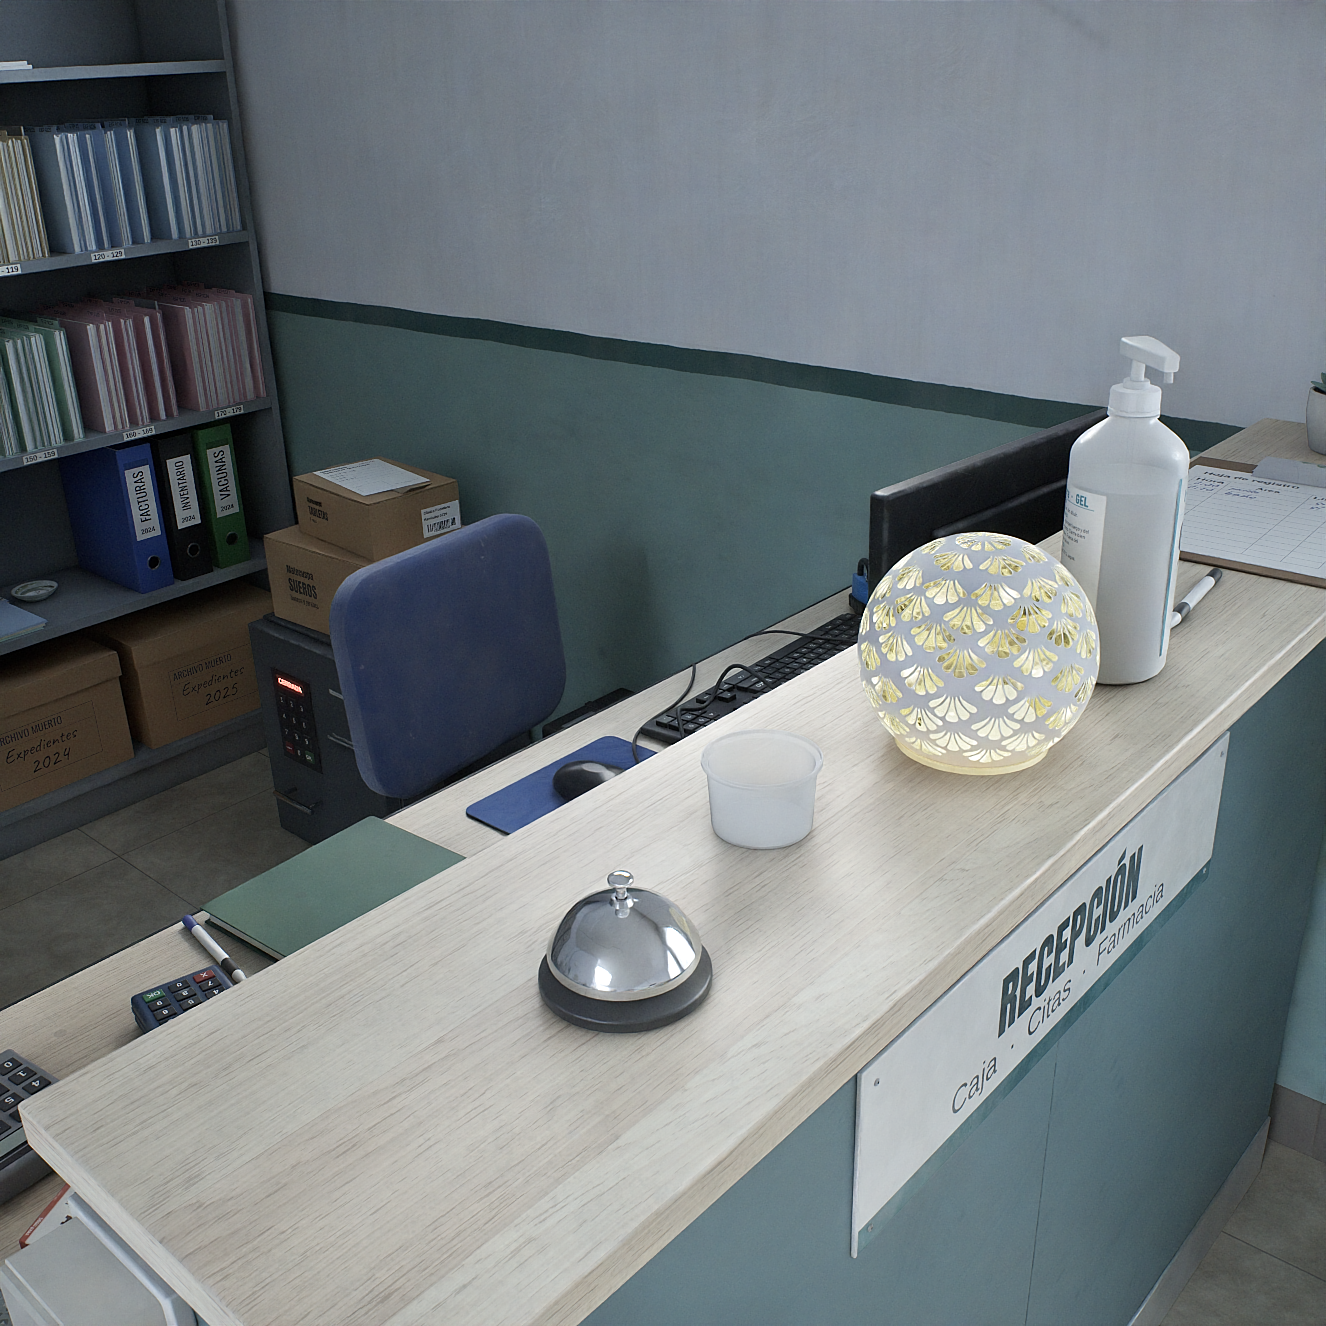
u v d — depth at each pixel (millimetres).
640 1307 767
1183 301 1720
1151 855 1227
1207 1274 1802
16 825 2875
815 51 1950
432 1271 518
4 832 2859
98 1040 1155
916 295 1970
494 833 1448
